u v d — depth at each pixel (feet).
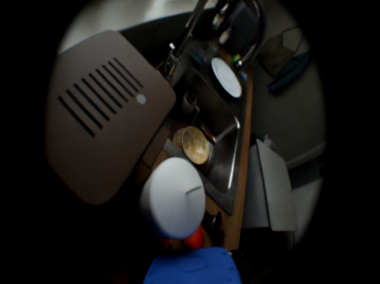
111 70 0.597
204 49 2.734
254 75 5.573
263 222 2.109
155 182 0.470
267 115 6.226
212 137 2.638
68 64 0.485
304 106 5.180
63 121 0.409
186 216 0.467
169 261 0.447
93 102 0.495
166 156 1.258
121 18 0.913
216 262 0.413
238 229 1.401
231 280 0.313
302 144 6.074
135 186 1.007
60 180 0.349
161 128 0.645
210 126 2.604
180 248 1.005
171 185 0.479
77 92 0.472
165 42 1.814
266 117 6.301
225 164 1.905
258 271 3.514
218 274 0.343
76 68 0.501
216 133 2.611
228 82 2.680
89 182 0.395
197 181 0.560
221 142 2.412
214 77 2.476
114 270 0.663
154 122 0.624
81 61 0.525
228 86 2.603
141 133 0.566
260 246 3.889
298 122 5.656
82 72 0.511
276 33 4.390
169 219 0.439
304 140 5.921
